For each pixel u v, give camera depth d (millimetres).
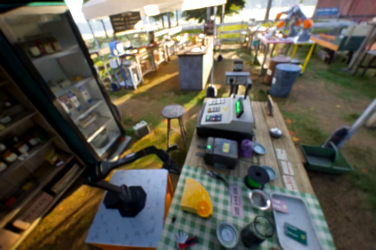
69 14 1185
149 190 958
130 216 829
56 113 1266
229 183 784
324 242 523
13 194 1311
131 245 720
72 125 1346
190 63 3031
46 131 1524
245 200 701
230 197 722
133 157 697
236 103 1046
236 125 937
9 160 1189
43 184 1385
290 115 2255
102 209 888
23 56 936
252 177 699
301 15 2856
